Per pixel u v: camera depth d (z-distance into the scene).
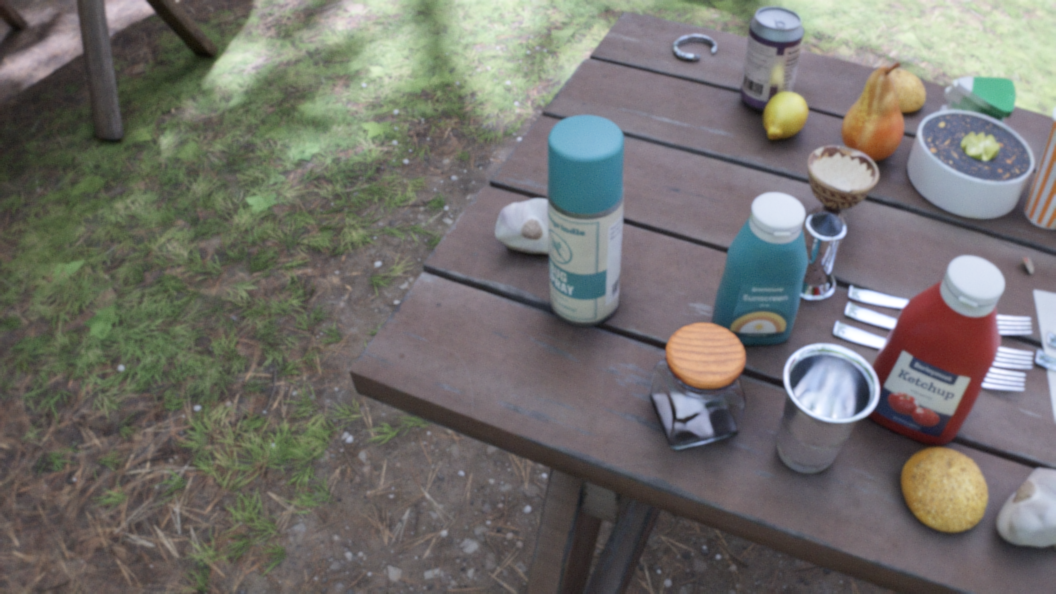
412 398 0.746
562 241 0.715
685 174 0.939
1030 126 1.000
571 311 0.776
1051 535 0.588
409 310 0.810
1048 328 0.771
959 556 0.617
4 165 2.248
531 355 0.769
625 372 0.753
